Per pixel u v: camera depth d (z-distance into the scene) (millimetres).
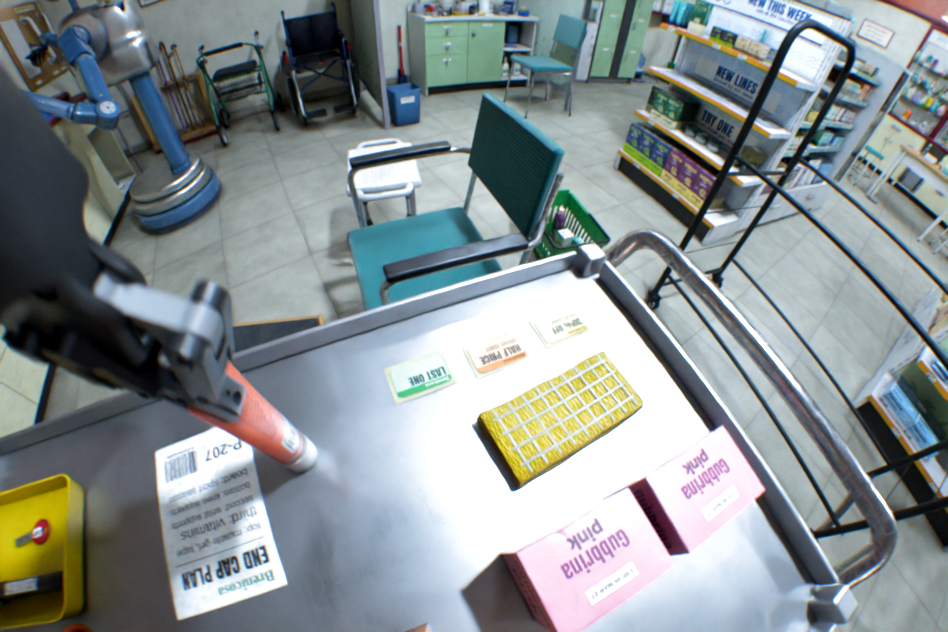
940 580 712
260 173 2203
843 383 1336
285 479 256
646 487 195
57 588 155
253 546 221
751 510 245
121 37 1050
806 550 207
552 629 153
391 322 351
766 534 231
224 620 185
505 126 836
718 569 218
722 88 1606
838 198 2659
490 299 377
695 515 179
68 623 152
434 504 253
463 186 2096
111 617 166
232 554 214
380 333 345
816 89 1143
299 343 317
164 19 1915
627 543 172
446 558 229
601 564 165
